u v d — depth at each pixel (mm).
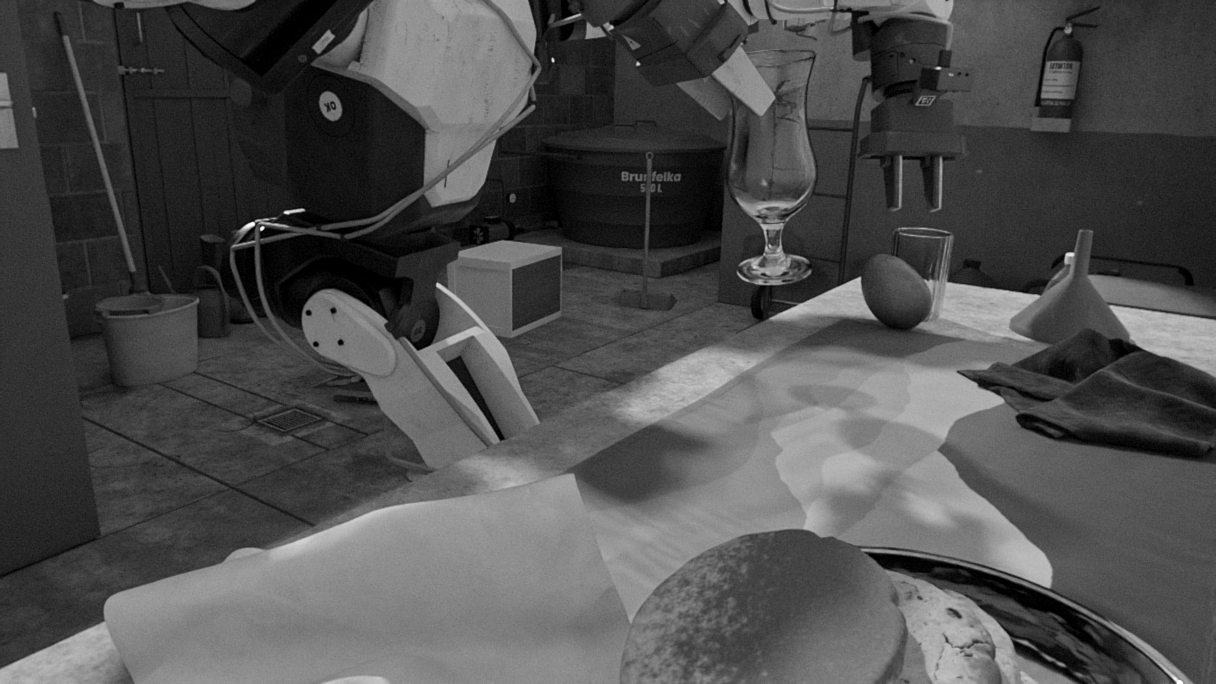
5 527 1941
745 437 663
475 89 963
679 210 5442
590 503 553
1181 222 3361
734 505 555
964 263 3624
